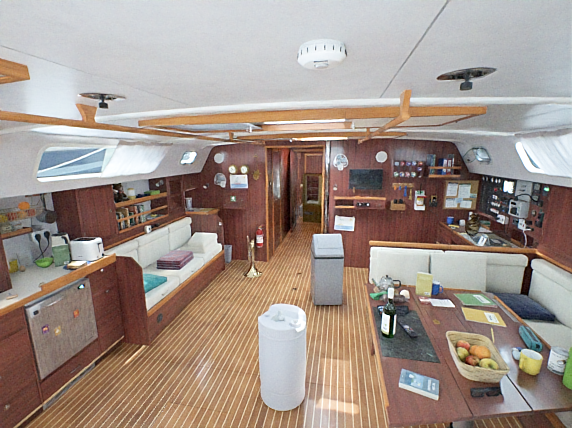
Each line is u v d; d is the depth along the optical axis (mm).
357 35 575
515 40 591
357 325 3171
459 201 4239
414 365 1540
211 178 4979
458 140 3758
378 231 4577
